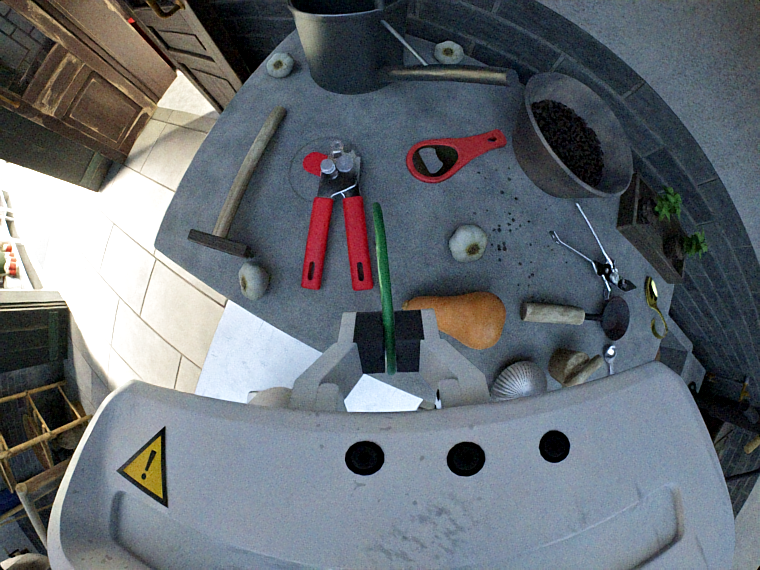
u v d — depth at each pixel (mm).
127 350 1120
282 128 352
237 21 404
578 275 349
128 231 1131
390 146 351
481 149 341
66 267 1121
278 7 351
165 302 1125
